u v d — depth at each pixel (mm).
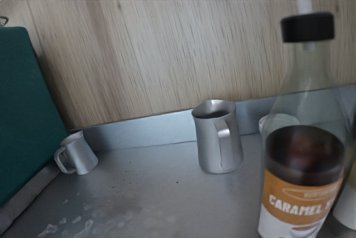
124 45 393
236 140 304
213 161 312
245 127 407
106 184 376
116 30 379
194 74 392
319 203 95
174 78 407
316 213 100
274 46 323
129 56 403
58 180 435
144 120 458
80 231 260
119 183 370
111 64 422
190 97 420
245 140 393
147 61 401
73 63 442
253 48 337
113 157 485
